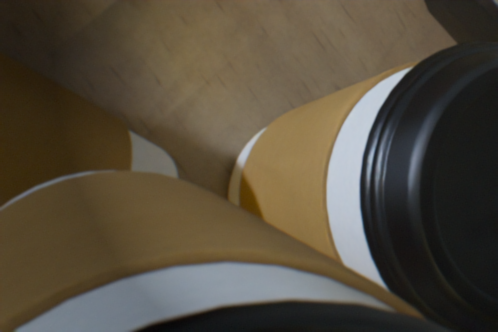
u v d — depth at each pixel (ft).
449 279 0.879
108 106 1.129
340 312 0.323
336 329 0.317
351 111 0.978
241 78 1.197
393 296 0.406
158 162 1.005
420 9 1.308
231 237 0.406
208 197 0.512
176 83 1.164
